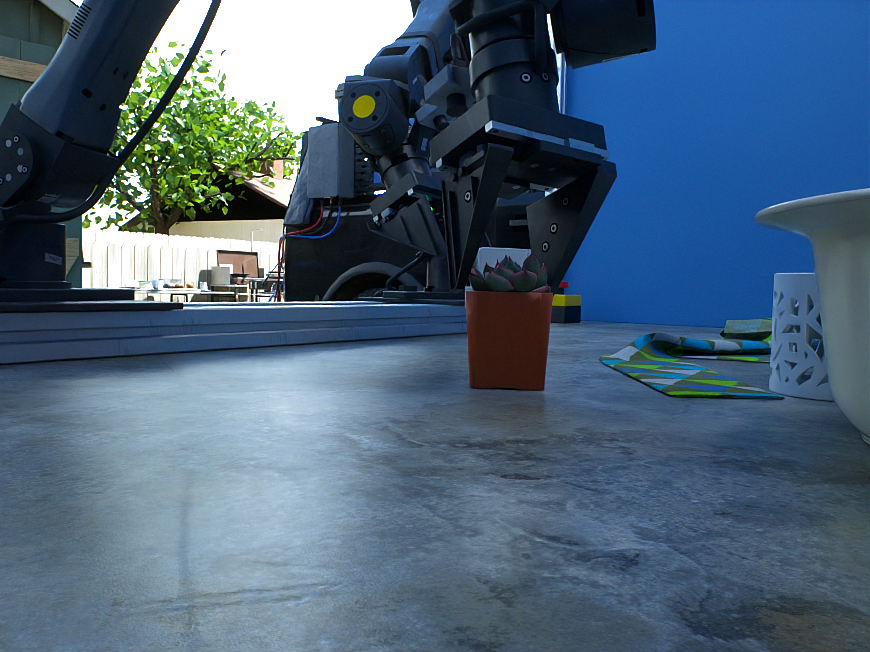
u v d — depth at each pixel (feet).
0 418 1.102
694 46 4.421
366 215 16.127
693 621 0.479
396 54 2.922
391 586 0.526
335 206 16.726
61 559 0.558
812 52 4.024
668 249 4.555
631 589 0.529
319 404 1.307
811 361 1.495
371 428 1.101
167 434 1.022
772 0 4.142
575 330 3.774
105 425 1.072
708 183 4.394
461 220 1.575
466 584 0.532
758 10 4.190
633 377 1.773
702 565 0.578
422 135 2.750
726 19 4.301
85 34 1.855
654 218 4.605
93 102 1.912
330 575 0.543
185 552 0.581
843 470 0.897
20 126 1.908
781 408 1.373
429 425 1.135
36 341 1.829
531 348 1.532
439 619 0.475
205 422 1.116
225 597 0.500
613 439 1.059
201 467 0.847
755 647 0.444
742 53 4.252
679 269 4.517
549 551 0.603
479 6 1.627
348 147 16.240
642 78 4.626
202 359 1.998
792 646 0.445
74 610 0.472
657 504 0.741
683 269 4.501
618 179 4.744
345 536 0.628
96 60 1.866
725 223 4.340
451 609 0.490
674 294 4.540
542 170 1.574
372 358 2.132
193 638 0.440
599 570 0.564
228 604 0.489
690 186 4.461
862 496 0.782
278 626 0.460
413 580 0.538
